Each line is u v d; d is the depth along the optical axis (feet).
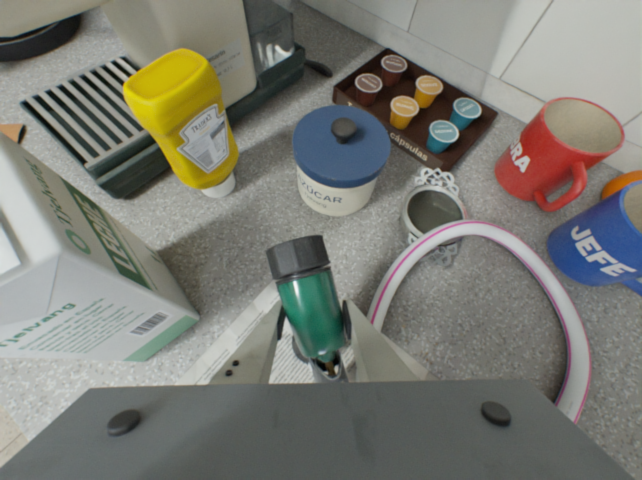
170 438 0.210
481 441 0.209
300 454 0.198
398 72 1.349
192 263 1.019
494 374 0.917
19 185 0.448
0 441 3.169
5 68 1.361
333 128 0.897
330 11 1.667
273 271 0.569
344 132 0.888
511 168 1.145
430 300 1.008
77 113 1.044
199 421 0.224
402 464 0.191
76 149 0.980
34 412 0.818
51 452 0.203
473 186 1.225
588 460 0.199
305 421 0.224
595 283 1.020
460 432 0.216
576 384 0.871
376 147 0.954
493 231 1.007
